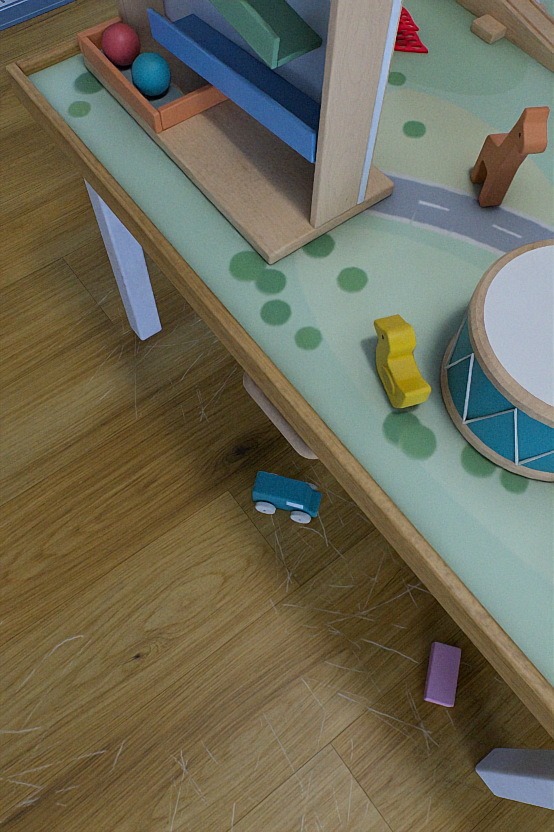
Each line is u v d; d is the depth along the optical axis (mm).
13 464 1081
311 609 987
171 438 1106
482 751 907
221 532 1037
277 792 881
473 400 527
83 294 1233
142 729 912
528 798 758
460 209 680
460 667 955
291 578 1007
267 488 1007
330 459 557
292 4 572
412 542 512
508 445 525
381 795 882
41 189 1346
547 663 486
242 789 882
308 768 895
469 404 535
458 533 528
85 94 745
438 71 773
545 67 780
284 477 1016
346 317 618
